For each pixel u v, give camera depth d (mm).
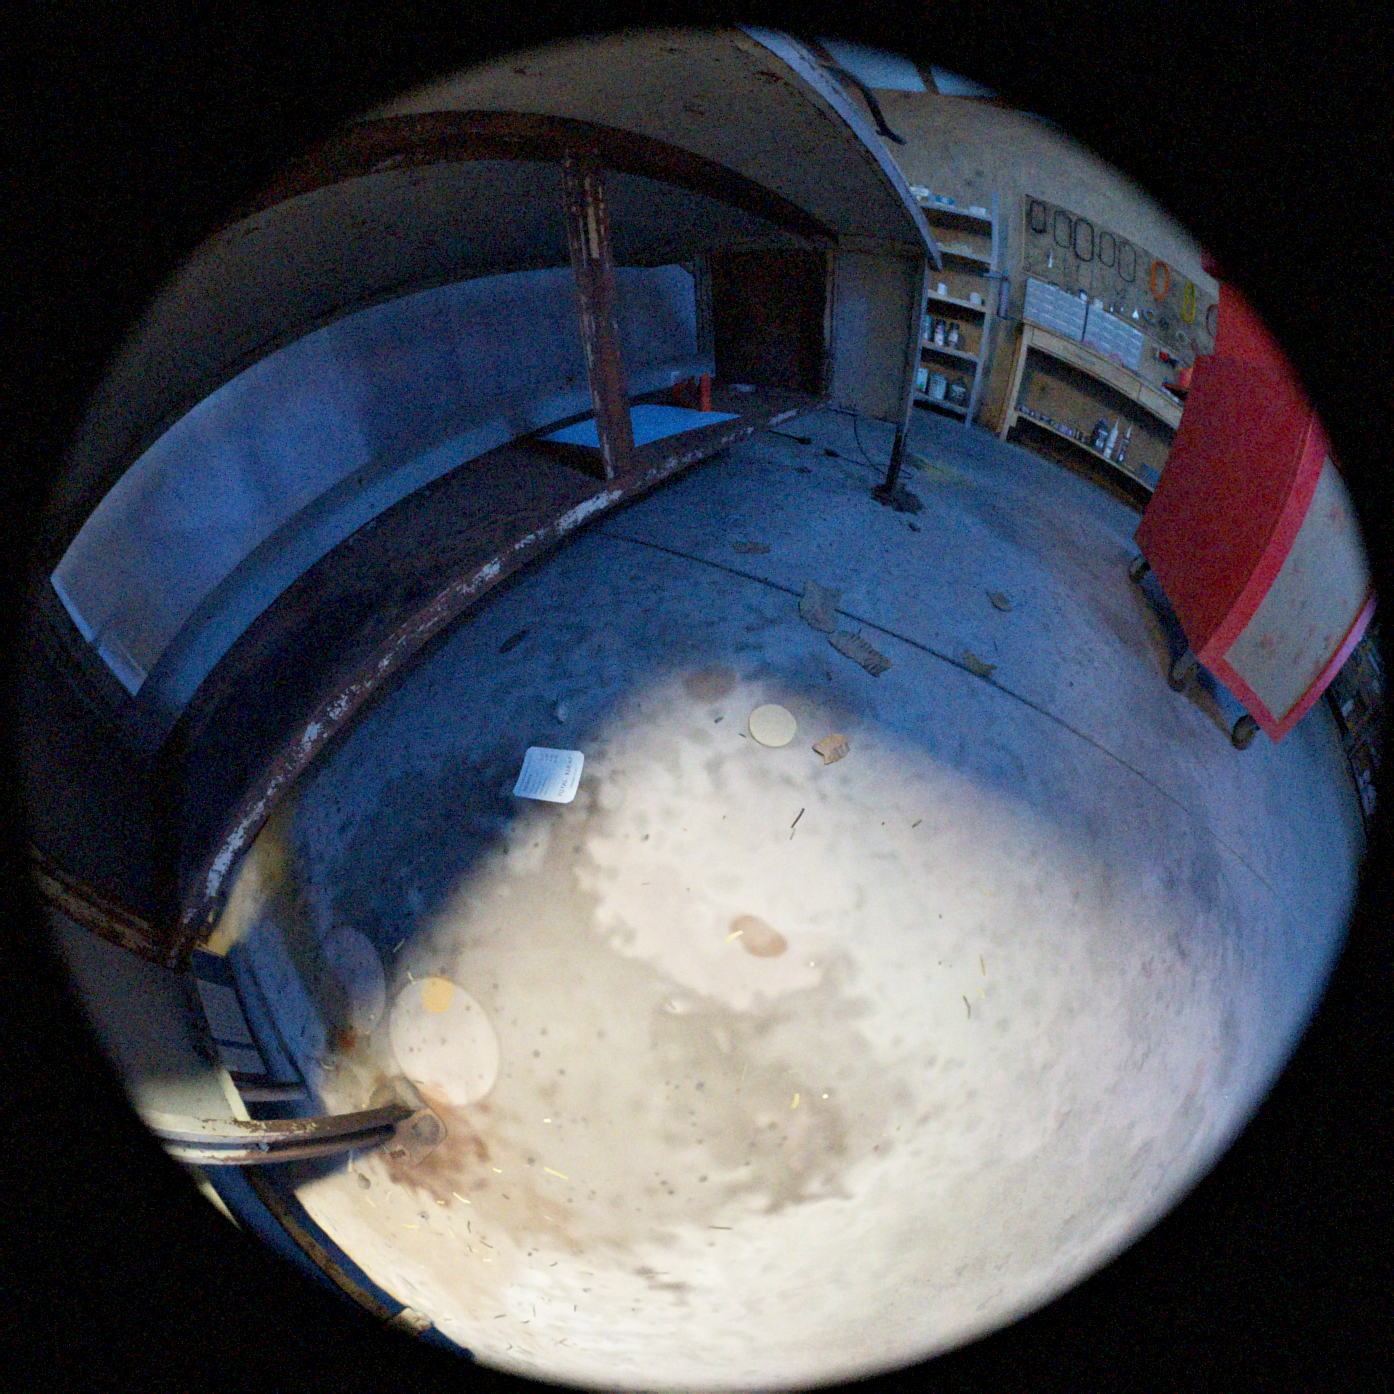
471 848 412
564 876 394
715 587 670
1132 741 431
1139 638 589
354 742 510
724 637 594
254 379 232
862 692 522
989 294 992
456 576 335
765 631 599
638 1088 261
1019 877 349
